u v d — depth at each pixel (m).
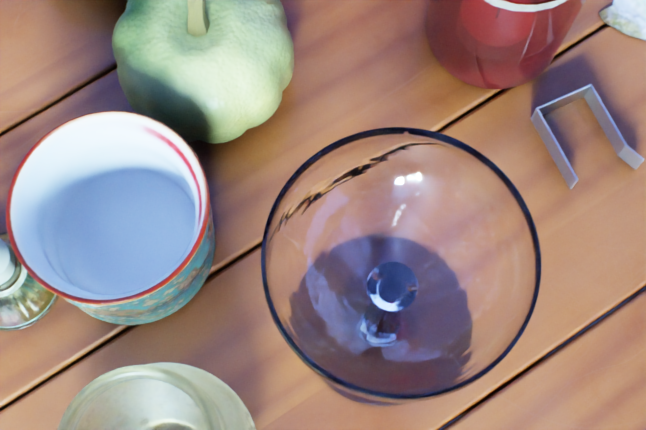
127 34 0.484
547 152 0.525
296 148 0.526
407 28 0.546
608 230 0.513
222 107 0.478
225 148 0.526
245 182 0.521
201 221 0.440
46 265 0.447
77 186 0.493
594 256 0.509
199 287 0.494
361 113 0.532
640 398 0.488
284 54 0.489
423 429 0.484
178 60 0.473
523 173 0.522
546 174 0.521
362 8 0.549
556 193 0.518
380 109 0.532
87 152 0.472
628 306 0.501
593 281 0.505
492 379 0.491
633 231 0.512
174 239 0.503
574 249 0.510
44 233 0.473
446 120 0.531
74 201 0.499
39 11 0.549
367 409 0.487
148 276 0.498
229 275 0.506
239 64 0.476
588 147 0.526
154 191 0.508
